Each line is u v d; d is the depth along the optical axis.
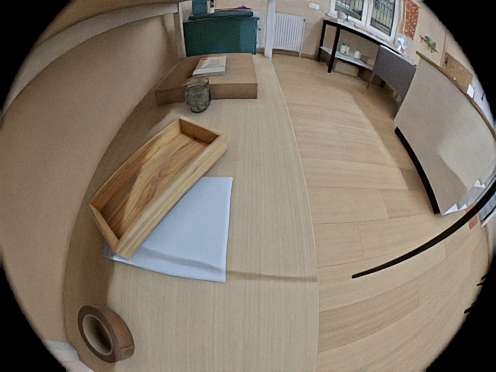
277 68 1.727
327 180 0.866
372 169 0.923
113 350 0.123
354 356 0.375
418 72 0.645
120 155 0.405
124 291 0.228
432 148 0.728
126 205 0.312
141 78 0.601
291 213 0.326
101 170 0.378
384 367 0.266
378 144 1.066
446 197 0.598
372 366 0.303
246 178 0.367
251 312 0.230
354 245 0.675
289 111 1.193
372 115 1.305
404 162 0.987
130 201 0.317
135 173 0.356
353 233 0.707
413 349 0.252
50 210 0.227
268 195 0.346
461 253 0.494
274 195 0.346
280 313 0.229
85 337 0.115
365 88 1.715
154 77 0.712
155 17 0.494
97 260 0.251
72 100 0.260
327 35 1.747
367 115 1.288
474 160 0.291
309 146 0.997
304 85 1.486
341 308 0.526
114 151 0.415
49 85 0.148
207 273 0.263
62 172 0.275
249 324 0.219
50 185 0.230
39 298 0.097
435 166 0.714
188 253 0.280
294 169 0.383
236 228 0.309
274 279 0.261
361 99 1.474
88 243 0.267
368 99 1.511
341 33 1.649
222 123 0.465
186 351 0.183
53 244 0.220
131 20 0.290
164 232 0.298
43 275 0.149
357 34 1.525
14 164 0.091
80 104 0.300
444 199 0.618
